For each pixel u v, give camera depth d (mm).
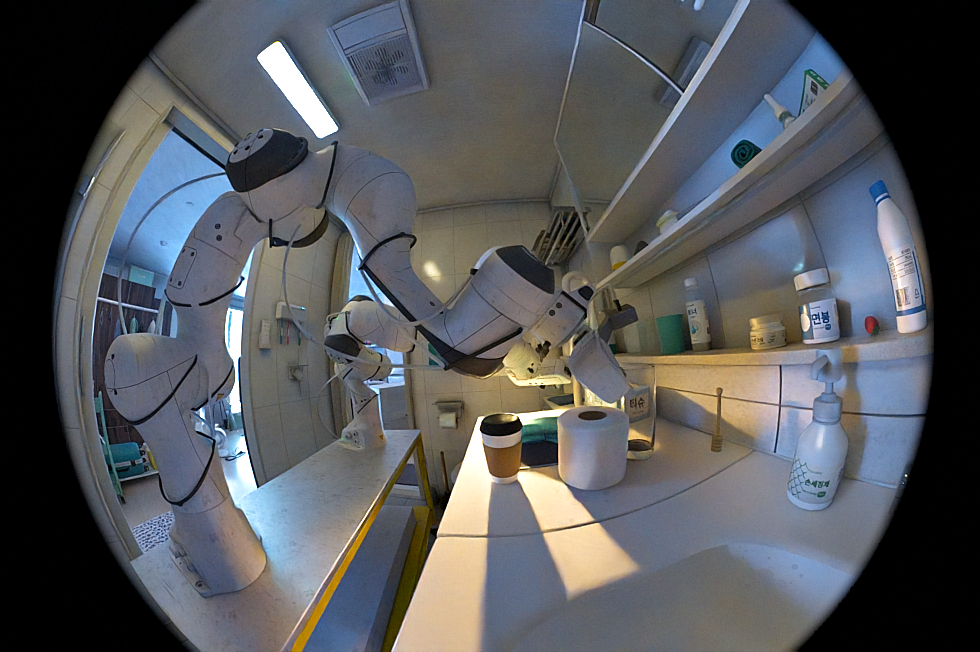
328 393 1267
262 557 115
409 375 1337
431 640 52
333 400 1272
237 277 188
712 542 80
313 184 192
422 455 919
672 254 385
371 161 192
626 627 62
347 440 699
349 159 185
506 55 456
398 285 251
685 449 251
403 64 416
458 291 272
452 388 1331
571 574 108
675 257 399
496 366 274
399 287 251
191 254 106
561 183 1176
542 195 1430
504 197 1444
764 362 162
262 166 124
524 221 1458
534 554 140
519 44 405
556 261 1411
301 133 582
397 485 1357
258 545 128
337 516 297
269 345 802
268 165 129
